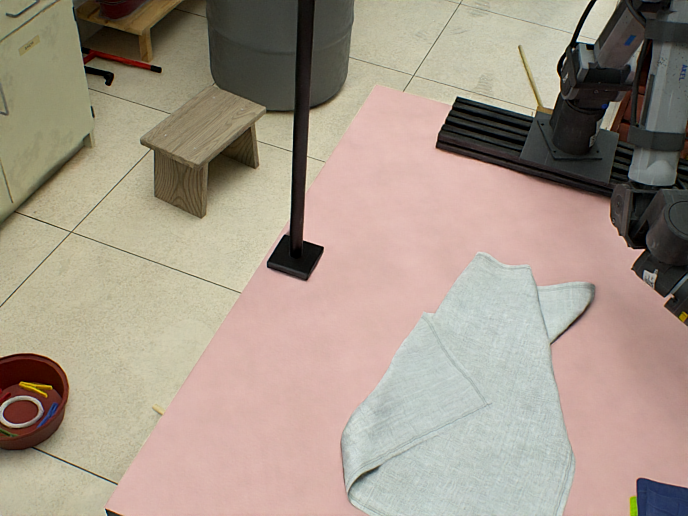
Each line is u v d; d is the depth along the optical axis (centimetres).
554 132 125.1
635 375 100.4
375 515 84.6
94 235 221.6
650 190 95.8
